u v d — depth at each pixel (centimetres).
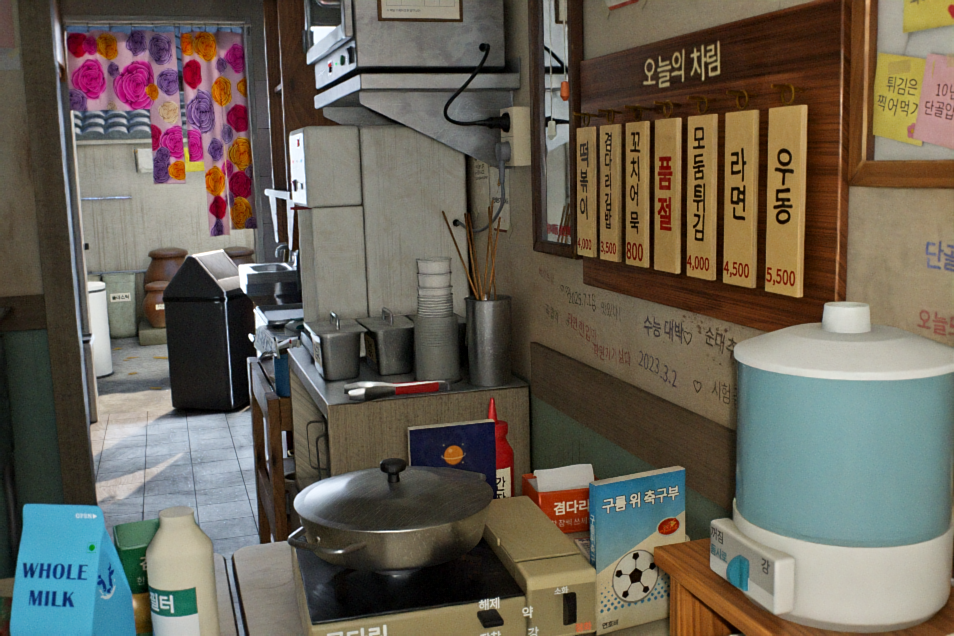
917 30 88.6
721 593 88.2
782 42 108.0
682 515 122.0
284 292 428.1
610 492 117.1
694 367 134.6
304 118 256.8
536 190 180.8
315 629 108.3
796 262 104.8
